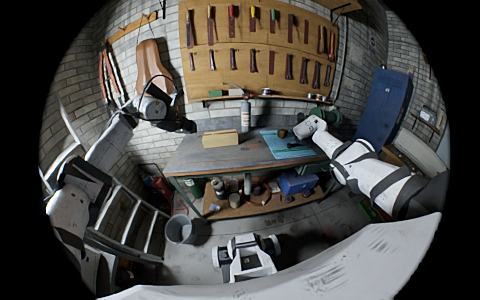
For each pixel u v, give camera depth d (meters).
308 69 0.692
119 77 0.465
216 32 0.476
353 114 1.028
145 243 0.590
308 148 0.654
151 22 0.305
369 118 0.912
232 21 0.439
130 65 0.451
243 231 0.985
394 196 0.075
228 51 0.575
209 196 1.144
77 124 0.269
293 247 0.814
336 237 0.797
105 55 0.258
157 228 0.906
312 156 0.592
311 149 0.645
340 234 0.809
